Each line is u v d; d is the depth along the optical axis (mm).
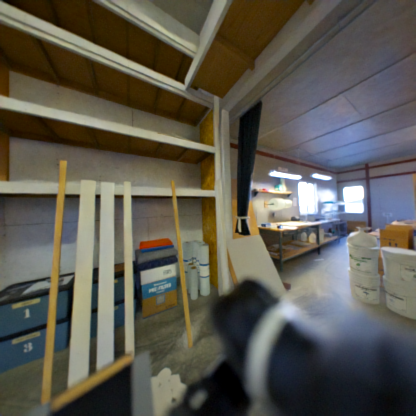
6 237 1464
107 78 1721
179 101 2126
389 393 84
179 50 1897
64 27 1708
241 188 2132
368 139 3363
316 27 1212
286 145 3593
